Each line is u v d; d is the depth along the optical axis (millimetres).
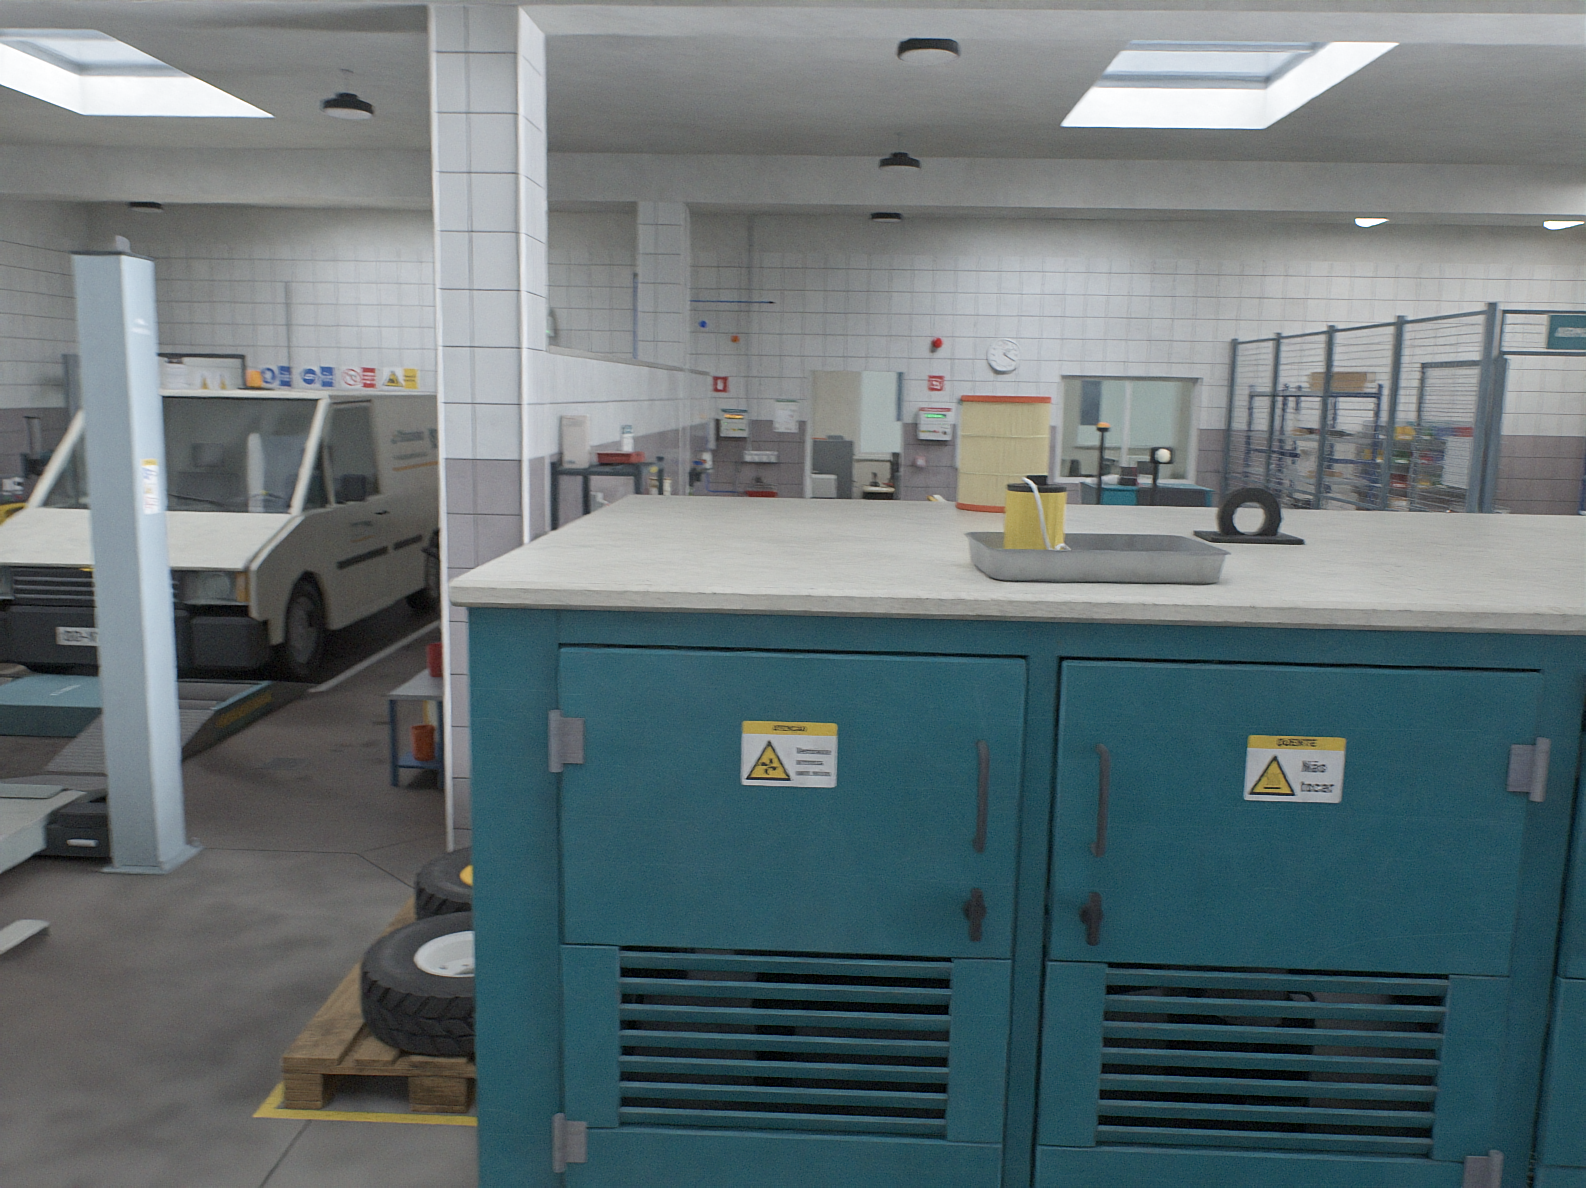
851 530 2369
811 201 9115
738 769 1695
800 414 12409
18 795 5233
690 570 1801
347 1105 3399
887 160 8180
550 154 9133
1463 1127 1734
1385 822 1673
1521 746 1647
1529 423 12160
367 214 12273
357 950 4330
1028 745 1692
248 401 9571
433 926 3745
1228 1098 2226
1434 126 7722
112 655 4876
